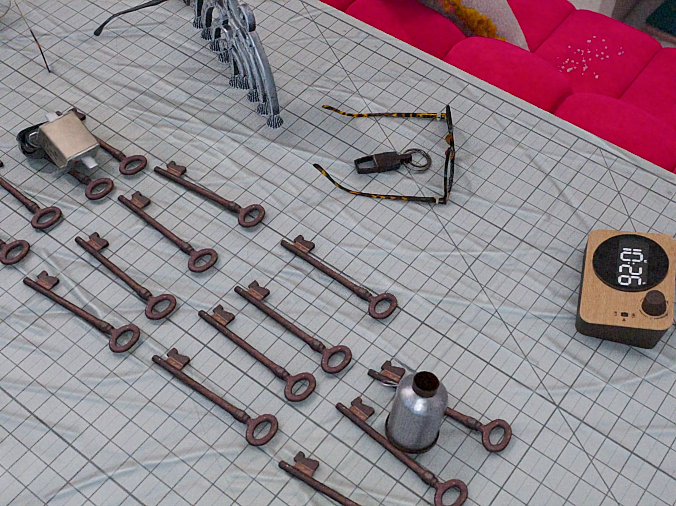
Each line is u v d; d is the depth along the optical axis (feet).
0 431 2.679
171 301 2.942
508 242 3.147
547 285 3.036
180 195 3.260
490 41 5.269
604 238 3.048
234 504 2.551
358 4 5.511
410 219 3.206
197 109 3.536
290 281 3.031
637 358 2.866
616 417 2.737
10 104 3.540
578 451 2.666
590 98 5.025
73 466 2.615
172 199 3.248
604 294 2.901
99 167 3.339
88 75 3.650
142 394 2.762
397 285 3.027
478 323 2.938
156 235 3.145
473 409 2.746
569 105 5.013
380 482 2.598
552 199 3.273
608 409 2.753
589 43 6.653
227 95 3.587
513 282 3.042
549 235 3.169
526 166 3.372
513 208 3.244
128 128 3.467
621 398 2.777
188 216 3.200
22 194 3.222
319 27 3.856
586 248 3.068
